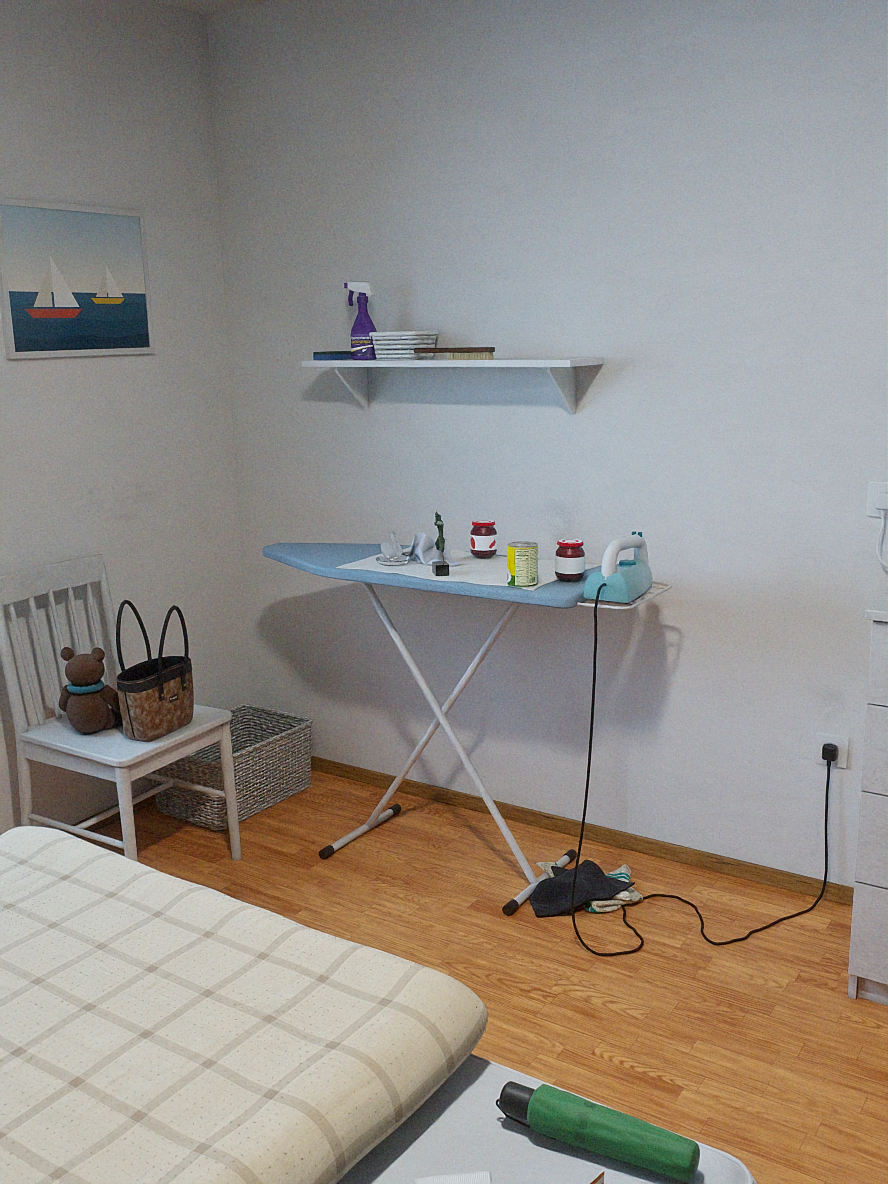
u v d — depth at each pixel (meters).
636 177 2.857
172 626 3.670
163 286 3.482
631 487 3.042
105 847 3.362
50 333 3.138
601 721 3.247
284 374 3.633
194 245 3.570
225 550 3.838
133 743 2.941
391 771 3.733
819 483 2.763
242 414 3.770
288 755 3.646
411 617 3.552
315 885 3.104
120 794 2.858
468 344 3.231
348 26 3.232
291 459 3.692
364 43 3.214
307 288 3.509
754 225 2.721
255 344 3.674
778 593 2.878
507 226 3.085
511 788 3.475
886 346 2.613
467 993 1.490
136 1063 1.355
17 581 3.045
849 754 2.863
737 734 3.021
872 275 2.598
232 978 1.528
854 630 2.790
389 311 3.358
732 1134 2.118
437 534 3.430
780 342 2.744
